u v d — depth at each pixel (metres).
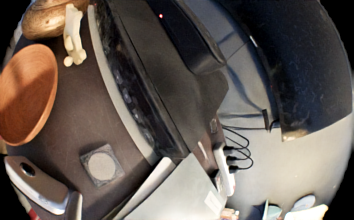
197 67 0.170
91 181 0.086
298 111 0.231
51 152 0.056
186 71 0.176
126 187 0.117
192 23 0.136
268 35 0.236
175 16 0.145
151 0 0.154
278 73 0.268
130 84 0.119
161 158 0.178
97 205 0.074
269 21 0.200
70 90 0.096
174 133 0.115
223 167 0.298
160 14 0.159
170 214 0.116
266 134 0.424
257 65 0.377
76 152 0.085
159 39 0.149
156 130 0.125
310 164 0.189
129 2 0.122
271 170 0.414
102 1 0.088
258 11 0.208
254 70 0.395
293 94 0.238
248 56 0.391
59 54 0.078
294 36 0.145
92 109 0.118
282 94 0.279
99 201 0.079
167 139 0.119
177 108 0.131
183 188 0.155
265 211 0.329
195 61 0.162
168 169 0.162
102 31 0.120
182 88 0.151
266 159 0.437
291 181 0.289
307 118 0.194
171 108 0.123
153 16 0.163
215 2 0.360
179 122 0.126
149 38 0.132
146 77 0.109
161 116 0.111
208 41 0.136
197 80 0.196
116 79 0.140
